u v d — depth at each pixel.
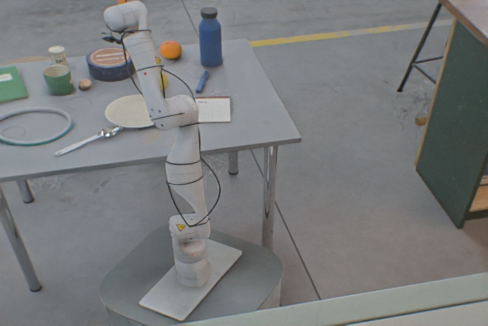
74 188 3.054
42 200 2.997
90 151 2.165
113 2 4.320
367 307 0.357
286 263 2.727
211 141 2.200
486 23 2.358
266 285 2.290
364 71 3.735
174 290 2.263
